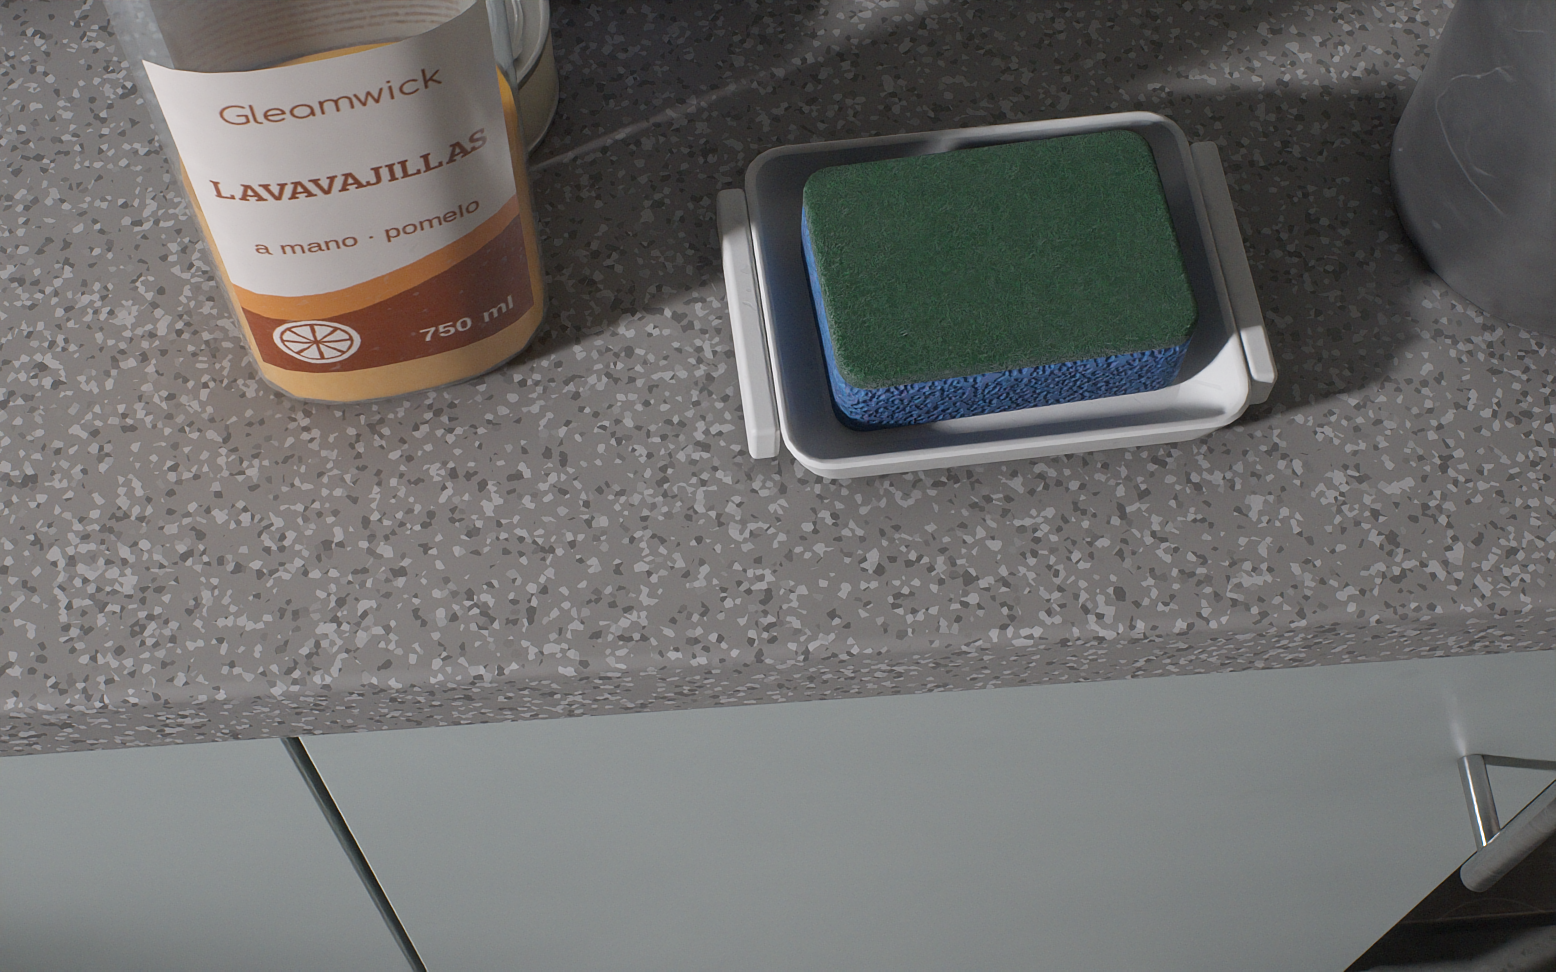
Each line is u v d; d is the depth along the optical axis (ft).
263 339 1.760
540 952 2.996
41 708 1.749
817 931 3.015
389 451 1.851
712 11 2.069
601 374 1.889
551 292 1.925
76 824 2.327
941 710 2.221
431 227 1.643
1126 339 1.781
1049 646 1.804
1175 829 2.695
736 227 1.882
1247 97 2.037
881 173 1.848
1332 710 2.324
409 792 2.321
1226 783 2.535
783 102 2.023
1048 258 1.813
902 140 1.929
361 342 1.761
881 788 2.444
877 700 2.178
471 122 1.557
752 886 2.775
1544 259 1.832
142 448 1.847
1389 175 2.001
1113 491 1.849
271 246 1.619
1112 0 2.085
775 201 1.941
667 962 3.108
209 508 1.824
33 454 1.843
